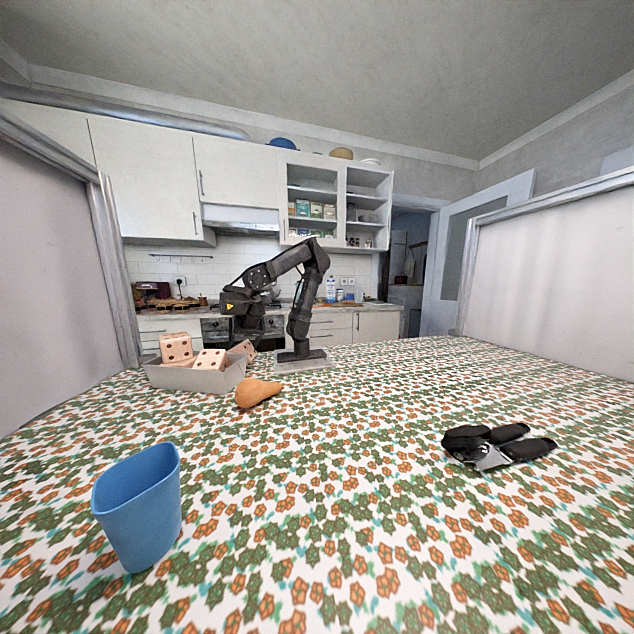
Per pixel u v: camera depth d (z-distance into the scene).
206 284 1.821
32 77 1.314
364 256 2.186
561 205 0.682
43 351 0.433
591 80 1.376
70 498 0.257
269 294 1.793
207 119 1.609
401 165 2.115
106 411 0.430
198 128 1.440
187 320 1.322
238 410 0.434
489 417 0.413
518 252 0.805
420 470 0.296
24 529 0.225
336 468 0.299
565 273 0.676
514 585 0.184
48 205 0.450
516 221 0.804
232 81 1.386
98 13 1.035
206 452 0.327
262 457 0.318
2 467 0.300
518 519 0.235
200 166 1.393
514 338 0.835
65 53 1.217
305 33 1.118
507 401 0.468
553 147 1.731
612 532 0.223
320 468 0.299
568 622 0.164
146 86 1.422
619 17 1.048
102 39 1.147
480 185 2.354
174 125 1.404
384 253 4.369
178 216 1.412
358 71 1.319
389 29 1.099
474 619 0.166
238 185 1.475
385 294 4.268
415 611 0.169
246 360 0.572
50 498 0.257
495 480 0.282
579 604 0.173
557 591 0.181
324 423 0.395
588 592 0.180
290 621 0.164
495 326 0.901
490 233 0.905
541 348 0.747
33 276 0.419
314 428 0.381
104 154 1.251
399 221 3.911
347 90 1.450
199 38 1.141
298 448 0.335
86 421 0.399
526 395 0.493
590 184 0.588
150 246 1.657
